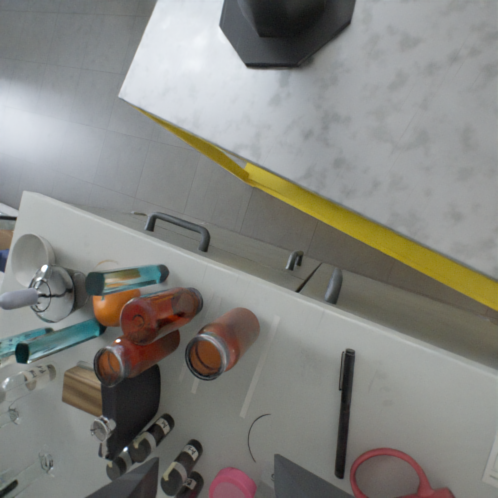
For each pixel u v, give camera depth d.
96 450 0.428
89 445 0.433
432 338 0.374
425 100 0.347
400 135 0.356
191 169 1.405
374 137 0.366
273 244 1.249
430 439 0.276
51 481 0.461
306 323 0.320
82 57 1.685
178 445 0.377
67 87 1.726
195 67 0.464
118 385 0.316
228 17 0.434
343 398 0.296
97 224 0.435
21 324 0.494
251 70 0.429
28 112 1.852
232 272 0.355
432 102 0.344
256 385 0.340
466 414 0.266
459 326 0.547
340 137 0.381
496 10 0.323
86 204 1.654
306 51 0.391
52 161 1.763
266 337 0.336
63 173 1.726
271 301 0.335
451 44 0.338
